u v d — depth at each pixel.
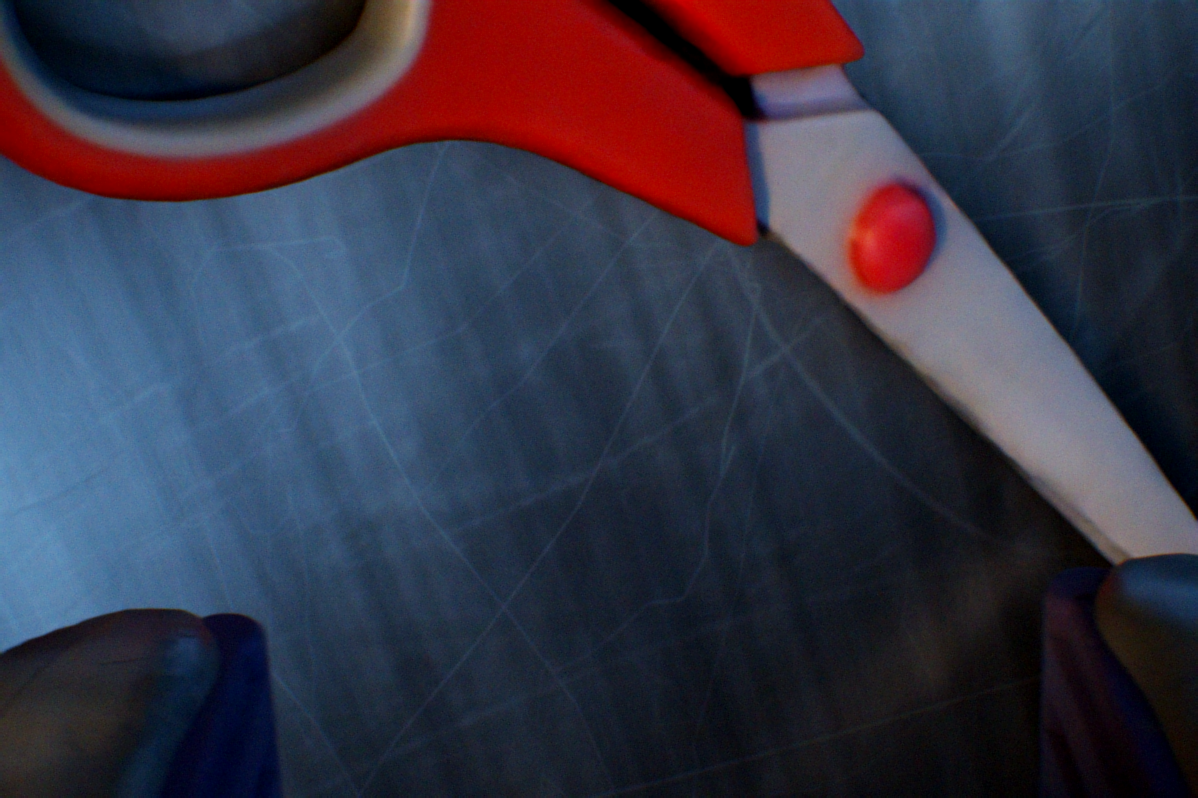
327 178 0.219
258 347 0.221
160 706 0.096
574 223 0.234
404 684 0.240
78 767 0.092
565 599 0.247
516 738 0.250
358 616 0.235
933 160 0.253
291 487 0.227
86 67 0.205
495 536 0.240
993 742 0.285
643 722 0.257
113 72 0.206
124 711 0.096
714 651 0.259
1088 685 0.099
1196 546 0.281
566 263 0.235
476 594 0.241
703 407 0.248
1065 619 0.102
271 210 0.217
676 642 0.256
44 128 0.193
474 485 0.237
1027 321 0.256
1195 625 0.097
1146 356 0.278
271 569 0.229
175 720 0.096
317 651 0.234
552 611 0.247
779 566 0.260
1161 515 0.276
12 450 0.212
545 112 0.216
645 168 0.223
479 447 0.236
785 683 0.266
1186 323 0.279
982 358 0.255
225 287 0.217
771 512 0.257
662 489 0.249
